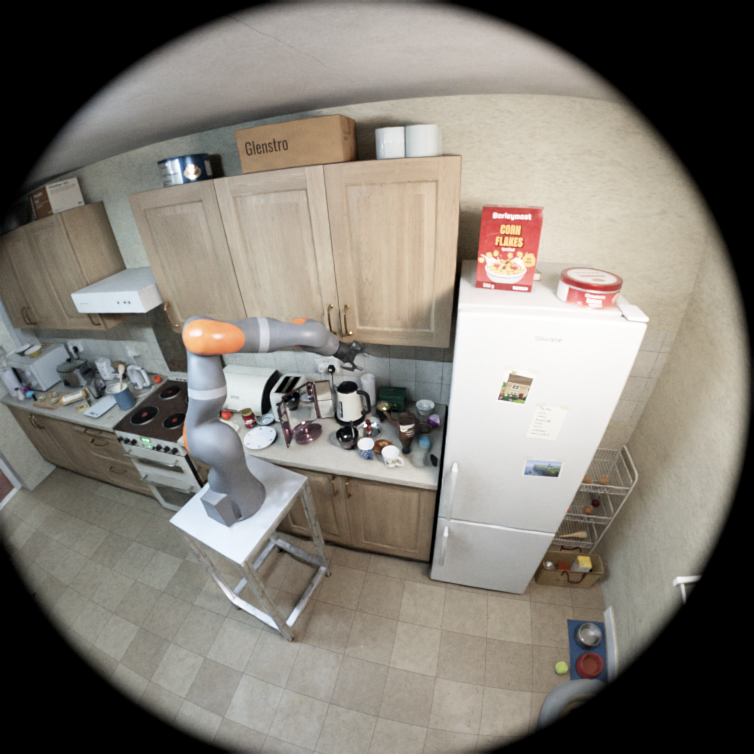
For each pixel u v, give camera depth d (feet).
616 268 4.464
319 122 3.688
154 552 7.498
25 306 6.838
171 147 5.096
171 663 5.510
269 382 6.729
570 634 5.448
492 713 4.614
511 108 3.776
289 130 3.792
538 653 5.292
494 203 4.471
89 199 6.022
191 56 1.598
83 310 5.754
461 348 3.582
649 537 4.790
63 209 5.505
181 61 1.639
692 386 4.207
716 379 3.673
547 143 3.884
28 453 9.069
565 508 4.504
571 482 4.215
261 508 4.783
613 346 3.120
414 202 3.816
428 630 5.868
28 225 5.465
